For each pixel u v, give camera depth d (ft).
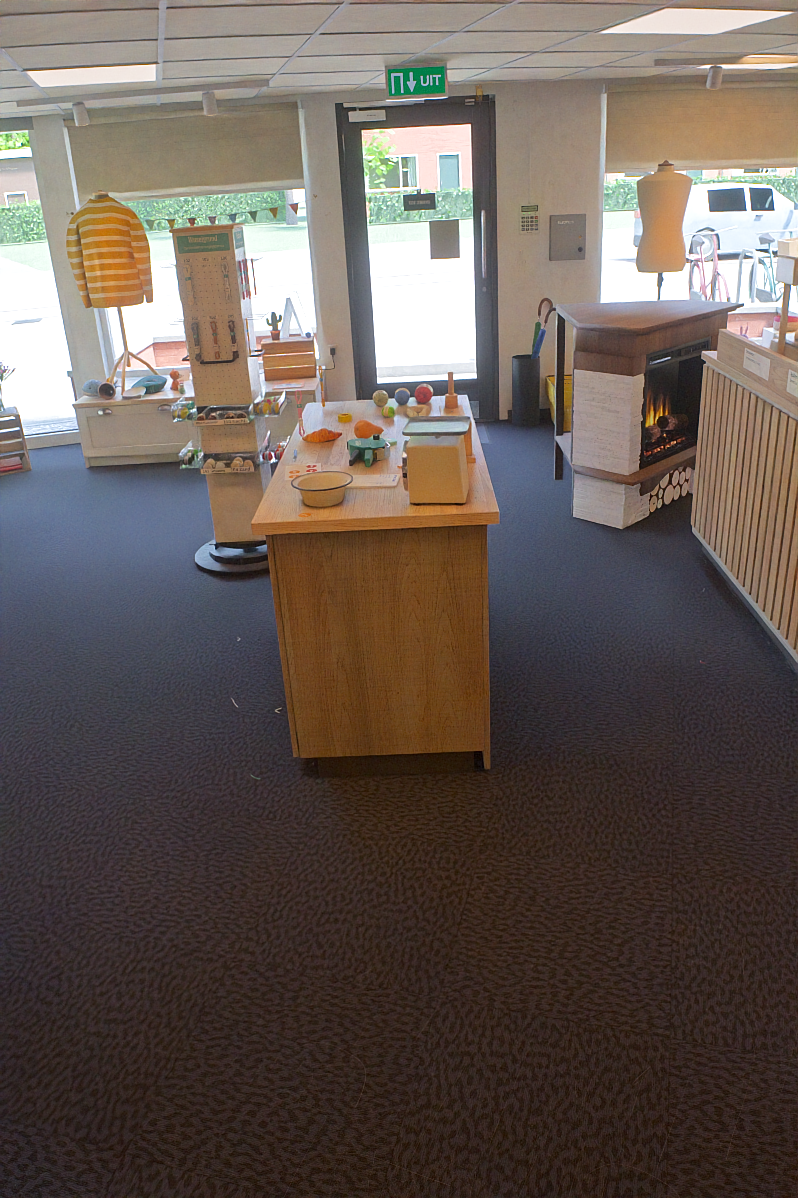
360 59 14.200
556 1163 5.200
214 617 12.375
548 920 6.997
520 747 9.175
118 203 18.329
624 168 19.201
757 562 10.886
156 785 8.891
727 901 7.059
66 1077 5.888
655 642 11.057
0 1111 5.661
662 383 15.393
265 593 13.023
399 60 14.561
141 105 18.614
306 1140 5.419
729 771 8.604
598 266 20.418
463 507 7.671
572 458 15.109
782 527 10.064
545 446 19.325
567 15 11.207
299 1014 6.299
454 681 8.323
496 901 7.219
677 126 18.825
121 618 12.501
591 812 8.171
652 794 8.356
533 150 19.118
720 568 12.808
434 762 8.793
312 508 7.855
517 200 19.558
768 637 11.013
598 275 20.504
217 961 6.782
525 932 6.897
